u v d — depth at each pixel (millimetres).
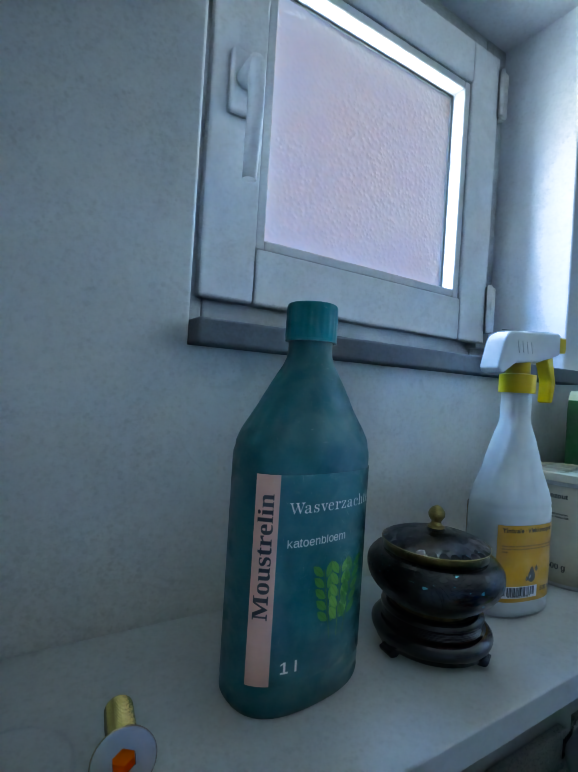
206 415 377
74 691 275
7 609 305
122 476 343
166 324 356
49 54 308
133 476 347
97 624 337
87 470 329
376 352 444
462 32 697
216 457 383
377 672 313
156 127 348
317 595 270
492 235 786
